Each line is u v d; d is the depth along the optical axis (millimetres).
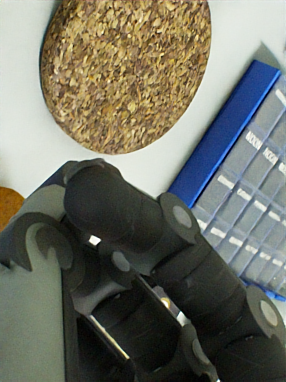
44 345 97
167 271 126
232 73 351
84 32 242
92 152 302
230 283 128
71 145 289
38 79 254
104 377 146
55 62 240
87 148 282
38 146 274
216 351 130
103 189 112
